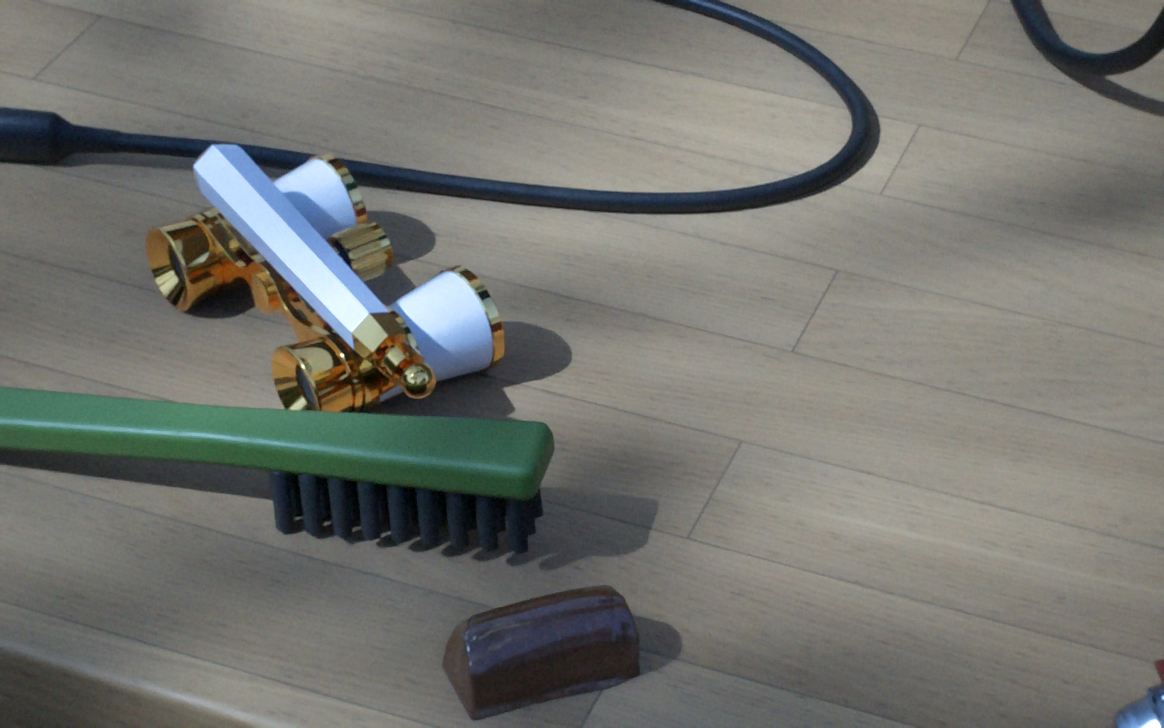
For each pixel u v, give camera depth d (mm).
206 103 851
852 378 752
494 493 666
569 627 644
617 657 649
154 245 765
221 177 740
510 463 663
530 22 898
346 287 711
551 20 900
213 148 745
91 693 653
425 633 664
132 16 891
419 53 880
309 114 848
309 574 679
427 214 807
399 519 680
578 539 694
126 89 855
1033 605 681
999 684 658
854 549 695
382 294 775
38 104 846
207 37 882
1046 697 655
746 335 766
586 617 646
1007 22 911
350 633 663
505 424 676
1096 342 770
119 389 735
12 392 703
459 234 800
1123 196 830
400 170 813
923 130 855
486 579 681
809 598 680
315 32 888
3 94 850
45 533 688
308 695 646
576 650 644
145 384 737
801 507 708
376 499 680
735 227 808
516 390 742
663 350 759
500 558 687
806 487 714
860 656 664
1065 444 733
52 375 739
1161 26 822
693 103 863
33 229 793
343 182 771
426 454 669
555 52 884
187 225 757
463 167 828
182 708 645
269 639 660
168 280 768
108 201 806
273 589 675
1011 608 680
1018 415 742
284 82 863
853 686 656
